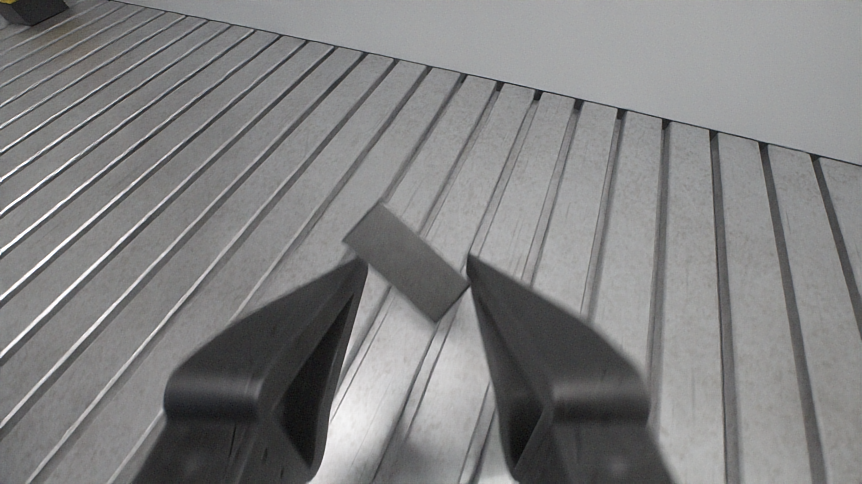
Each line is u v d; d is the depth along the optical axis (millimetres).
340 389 214
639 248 253
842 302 226
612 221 267
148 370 210
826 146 295
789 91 275
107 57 427
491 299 100
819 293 230
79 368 212
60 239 268
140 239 267
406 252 110
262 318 82
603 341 72
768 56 263
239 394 61
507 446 93
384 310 242
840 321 218
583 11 291
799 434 184
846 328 216
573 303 230
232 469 56
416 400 209
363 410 196
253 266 251
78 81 402
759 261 244
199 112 357
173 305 235
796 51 254
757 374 202
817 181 297
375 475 185
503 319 89
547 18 307
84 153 329
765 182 299
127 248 262
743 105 298
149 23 477
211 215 288
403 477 178
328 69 397
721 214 274
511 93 363
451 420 192
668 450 182
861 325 222
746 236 257
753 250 250
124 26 474
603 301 230
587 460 57
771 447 181
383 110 351
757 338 214
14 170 316
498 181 302
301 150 320
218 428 62
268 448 66
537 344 72
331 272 112
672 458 179
